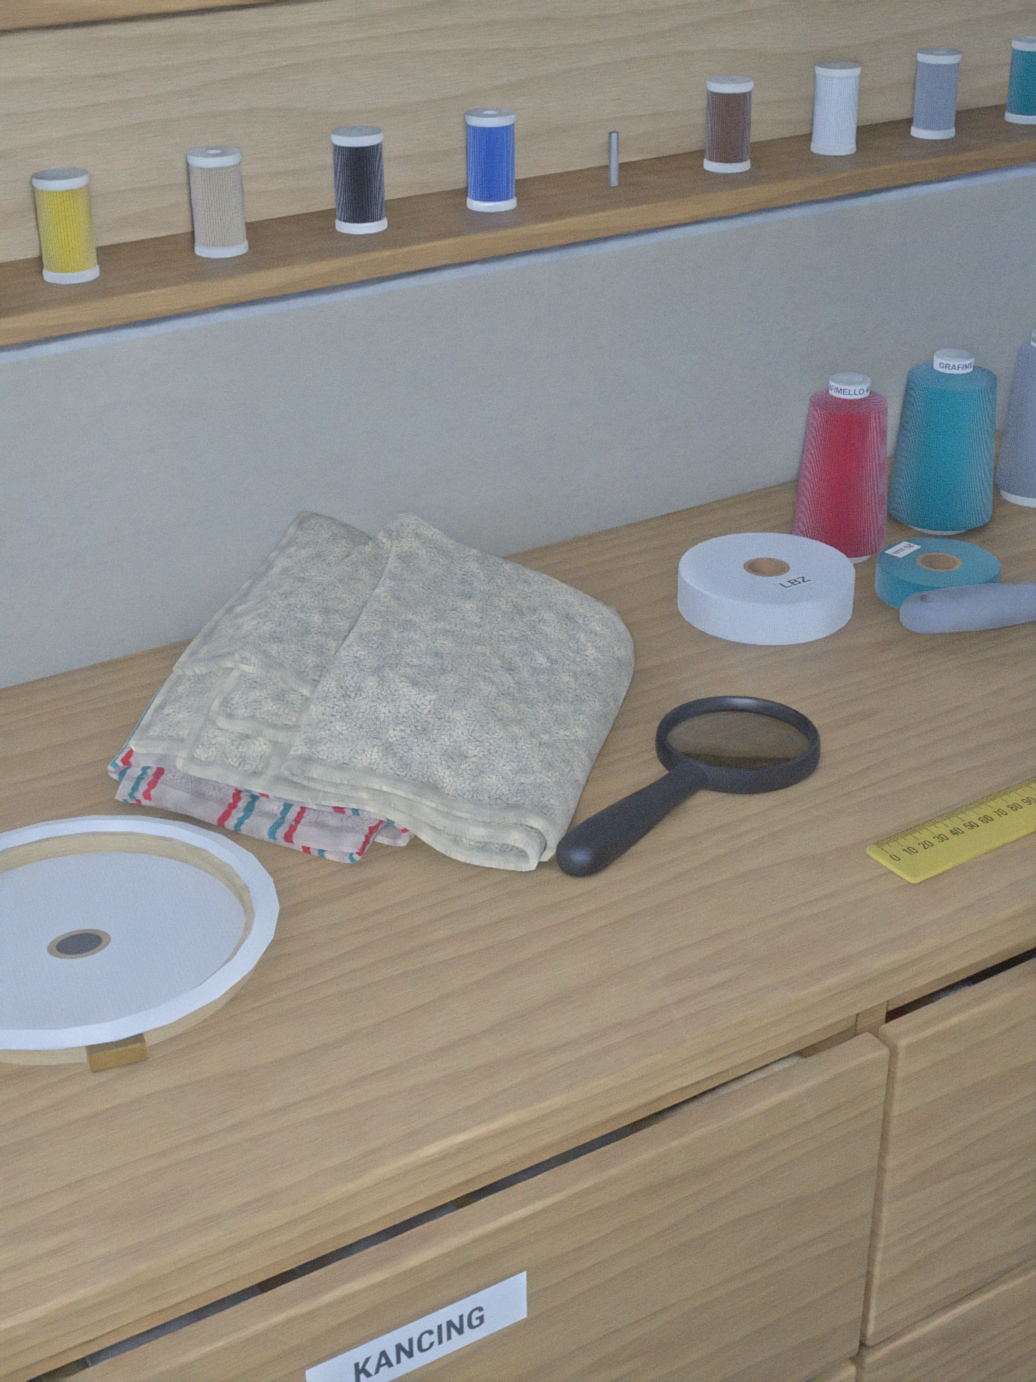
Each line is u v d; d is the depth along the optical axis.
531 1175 0.995
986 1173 0.947
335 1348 0.749
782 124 1.196
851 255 1.297
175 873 0.912
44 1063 0.791
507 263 1.158
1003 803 0.955
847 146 1.154
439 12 1.045
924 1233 0.939
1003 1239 0.981
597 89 1.116
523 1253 0.785
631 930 0.869
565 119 1.113
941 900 0.887
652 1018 0.813
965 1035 0.889
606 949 0.857
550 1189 0.786
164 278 0.942
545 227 1.025
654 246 1.209
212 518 1.122
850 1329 0.939
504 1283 0.786
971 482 1.225
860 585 1.185
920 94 1.185
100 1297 0.685
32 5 0.840
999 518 1.274
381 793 0.915
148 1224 0.709
